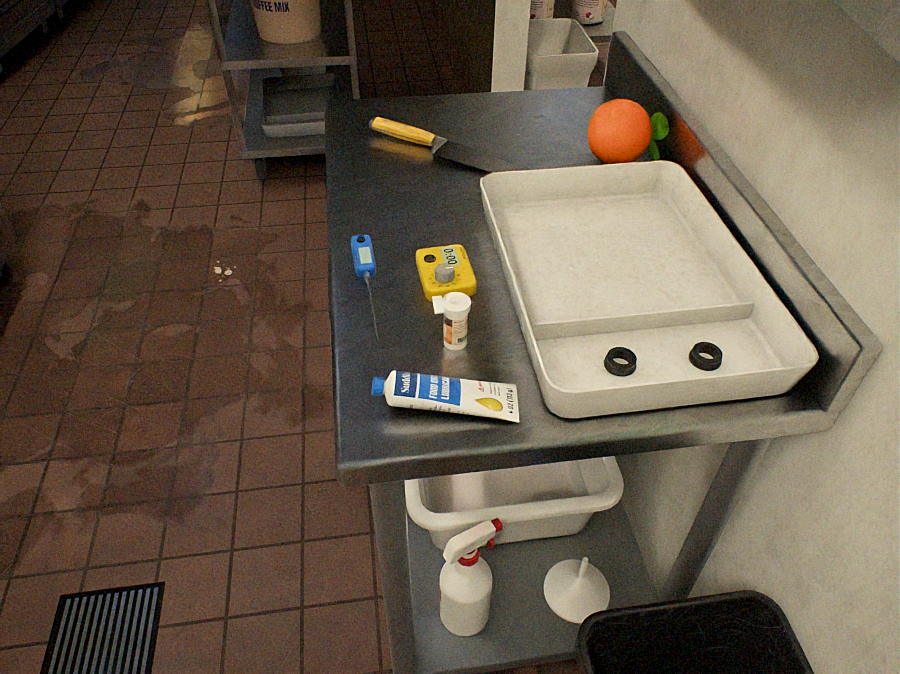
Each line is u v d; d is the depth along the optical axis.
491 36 2.471
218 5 4.046
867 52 0.691
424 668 1.192
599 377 0.790
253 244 2.438
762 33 0.862
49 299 2.217
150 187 2.683
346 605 1.525
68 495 1.710
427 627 1.242
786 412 0.763
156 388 1.960
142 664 1.426
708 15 0.985
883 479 0.724
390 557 0.899
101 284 2.273
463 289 0.878
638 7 1.217
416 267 0.931
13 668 1.420
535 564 1.331
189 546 1.619
